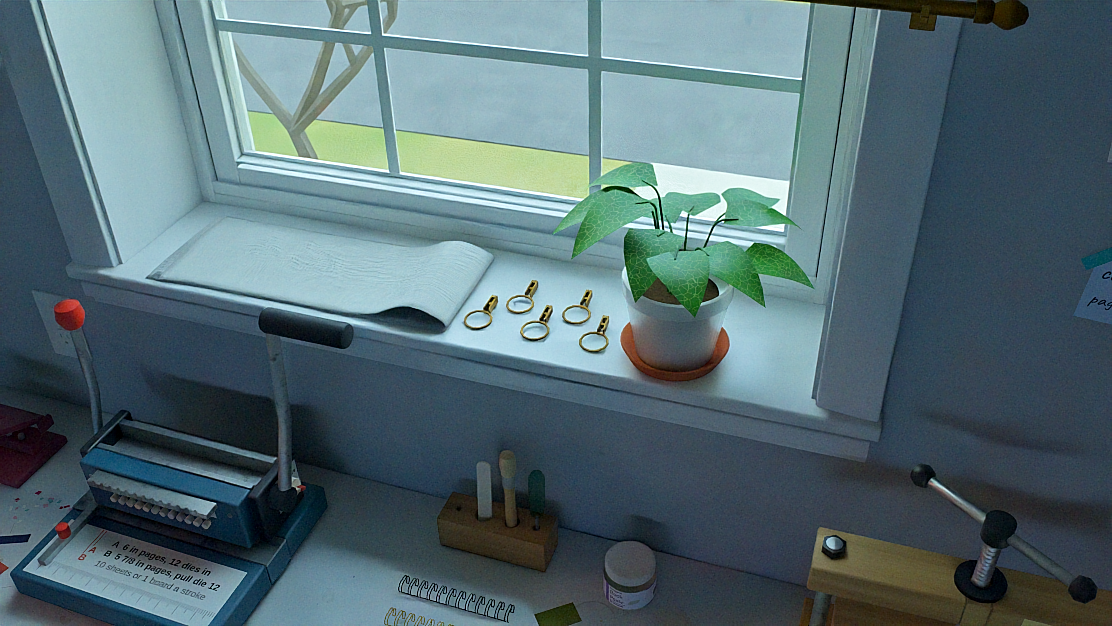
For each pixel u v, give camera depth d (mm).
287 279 1270
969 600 915
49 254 1358
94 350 1446
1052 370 949
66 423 1502
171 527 1266
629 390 1105
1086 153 826
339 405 1328
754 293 975
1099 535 1037
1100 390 944
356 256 1311
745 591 1221
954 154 865
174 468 1242
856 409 1032
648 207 998
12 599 1230
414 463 1343
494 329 1179
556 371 1126
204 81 1342
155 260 1323
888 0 747
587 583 1237
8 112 1229
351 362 1273
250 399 1385
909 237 905
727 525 1212
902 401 1027
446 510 1274
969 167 867
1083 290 894
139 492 1211
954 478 1059
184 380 1412
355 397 1308
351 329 1106
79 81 1187
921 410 1025
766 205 1065
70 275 1323
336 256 1312
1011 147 845
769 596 1213
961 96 835
